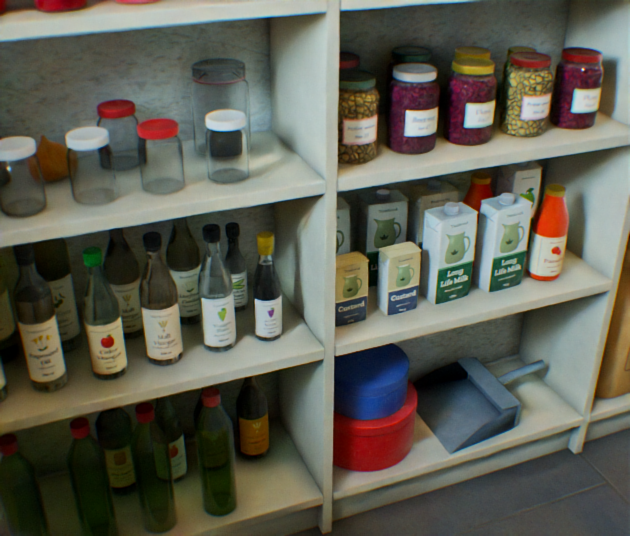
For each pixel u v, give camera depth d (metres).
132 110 1.351
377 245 1.662
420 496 1.856
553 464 1.947
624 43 1.570
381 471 1.760
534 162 1.864
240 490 1.708
